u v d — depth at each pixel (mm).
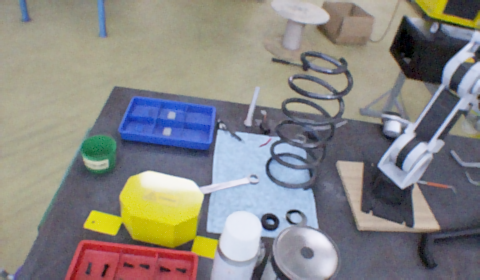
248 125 1017
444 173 1009
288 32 3448
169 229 651
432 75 2143
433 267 745
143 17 3597
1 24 3052
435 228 822
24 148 2013
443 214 882
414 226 816
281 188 853
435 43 2012
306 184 840
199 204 686
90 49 2959
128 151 867
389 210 829
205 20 3778
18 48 2799
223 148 926
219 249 529
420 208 864
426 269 747
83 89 2526
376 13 5000
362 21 3786
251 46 3480
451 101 729
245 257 512
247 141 962
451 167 1036
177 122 949
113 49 3017
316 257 574
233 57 3248
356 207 832
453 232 799
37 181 1856
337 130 1078
